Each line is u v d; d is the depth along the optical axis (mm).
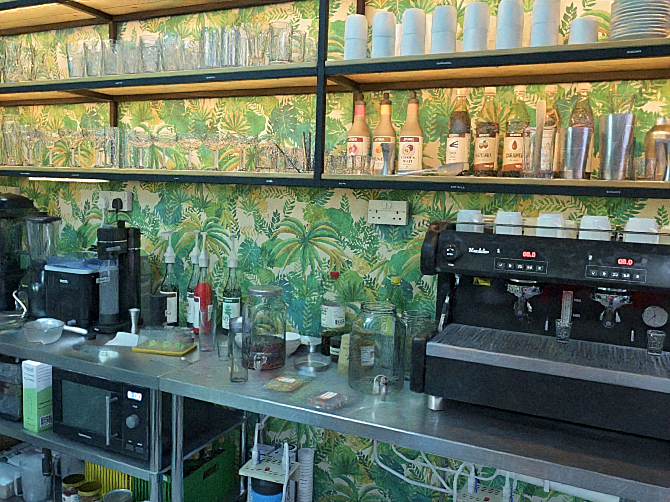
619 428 1366
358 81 2033
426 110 2008
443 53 1641
